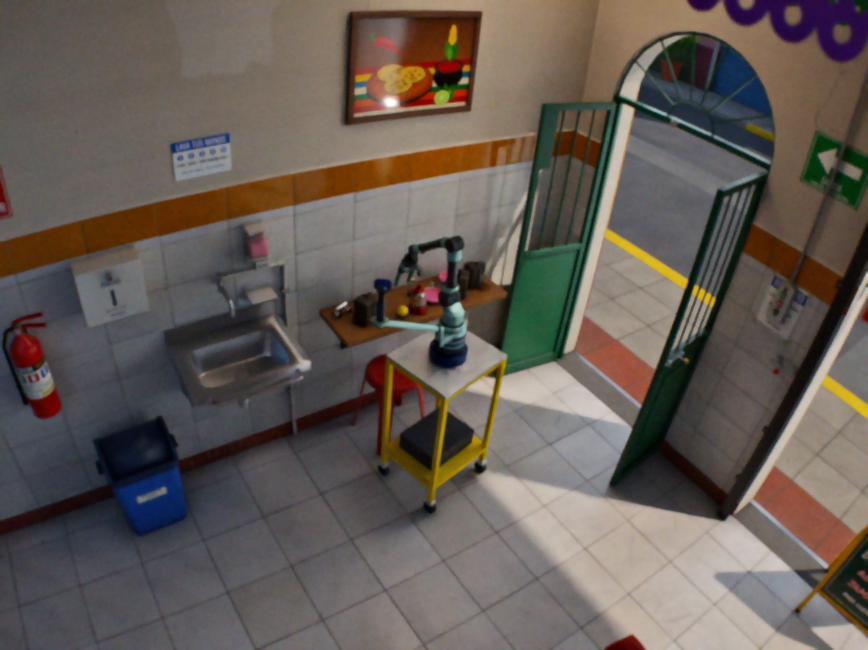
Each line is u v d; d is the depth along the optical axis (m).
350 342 2.938
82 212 2.201
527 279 3.643
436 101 2.832
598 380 4.082
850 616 2.432
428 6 2.537
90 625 2.410
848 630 2.551
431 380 2.726
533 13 2.850
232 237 2.639
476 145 3.116
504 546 2.993
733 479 3.130
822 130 2.244
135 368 2.702
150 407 2.862
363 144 2.761
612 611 2.705
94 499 2.948
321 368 3.365
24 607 2.412
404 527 3.052
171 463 2.681
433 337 2.975
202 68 2.171
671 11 2.682
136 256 2.317
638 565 2.921
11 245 2.086
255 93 2.348
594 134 3.365
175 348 2.706
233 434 3.262
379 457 3.420
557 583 2.828
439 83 2.784
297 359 2.715
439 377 2.746
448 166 3.093
